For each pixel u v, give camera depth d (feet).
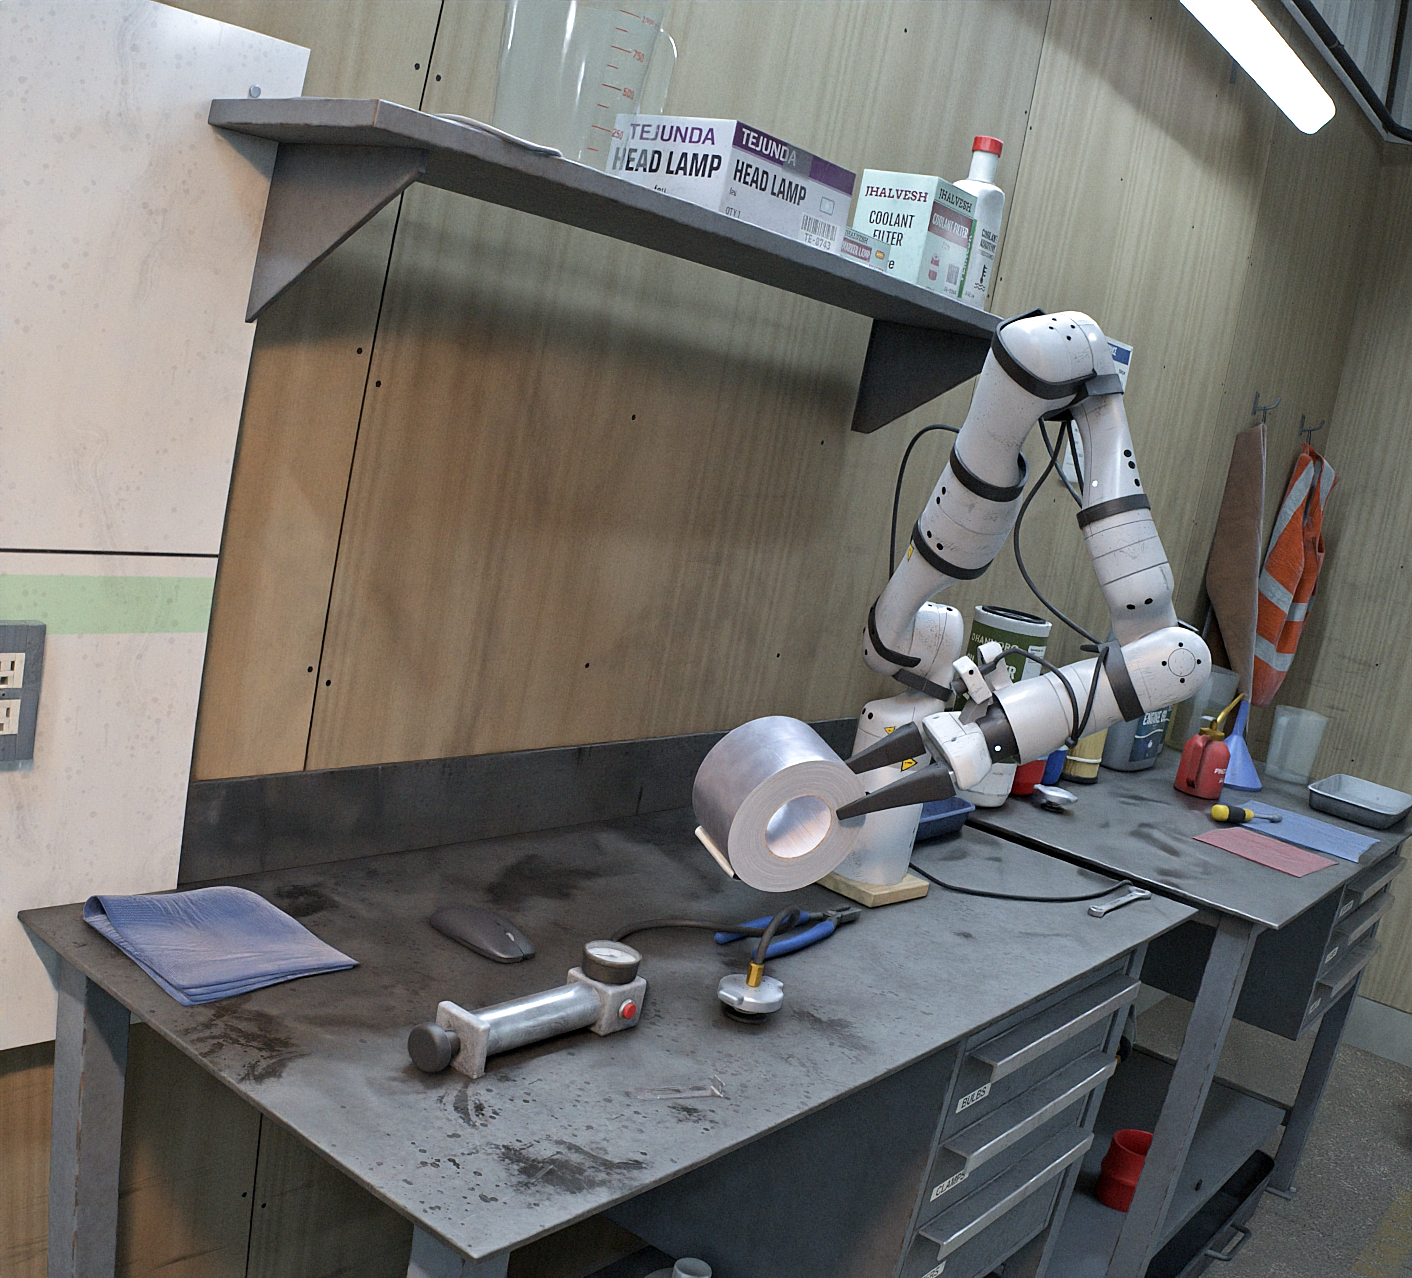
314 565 4.736
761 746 4.497
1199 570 11.508
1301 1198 10.227
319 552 4.739
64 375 3.718
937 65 6.788
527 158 3.841
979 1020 4.752
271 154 4.031
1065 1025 5.582
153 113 3.698
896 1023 4.603
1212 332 10.490
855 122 6.396
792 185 4.988
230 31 3.802
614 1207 6.006
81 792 4.090
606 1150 3.475
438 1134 3.380
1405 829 9.223
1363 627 13.554
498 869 5.272
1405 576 13.299
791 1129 5.481
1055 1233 6.712
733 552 6.520
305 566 4.708
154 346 3.913
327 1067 3.575
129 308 3.818
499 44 4.729
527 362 5.246
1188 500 10.909
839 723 7.412
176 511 4.117
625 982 4.119
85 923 4.041
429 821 5.310
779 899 5.575
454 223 4.806
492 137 3.726
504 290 5.065
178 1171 4.882
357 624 4.946
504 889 5.087
